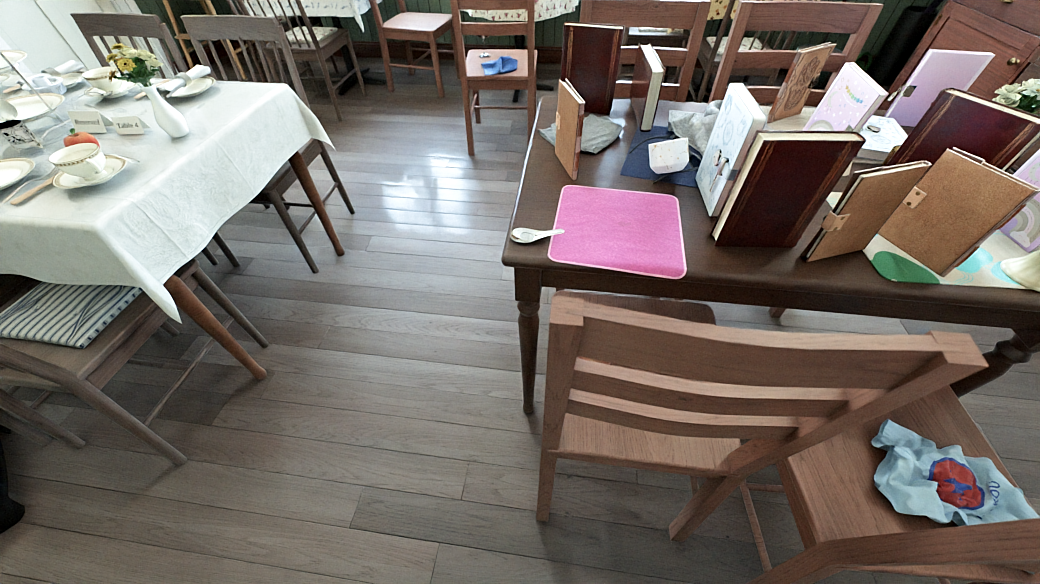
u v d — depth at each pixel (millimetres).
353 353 1492
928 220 693
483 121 2774
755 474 1182
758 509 1119
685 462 774
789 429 576
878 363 387
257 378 1402
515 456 1227
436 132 2673
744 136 687
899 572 655
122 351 1023
